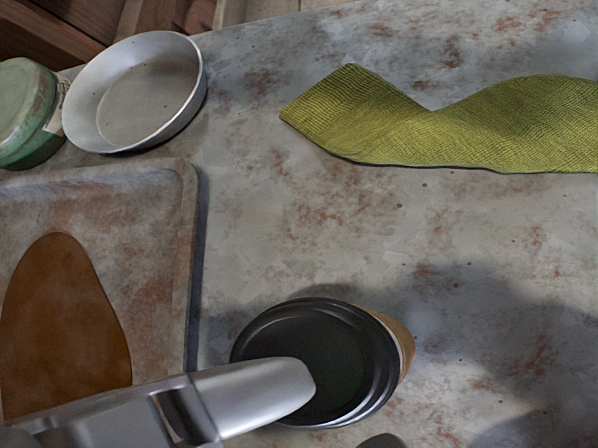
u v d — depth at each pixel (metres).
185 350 0.288
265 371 0.128
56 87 0.394
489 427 0.239
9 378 0.366
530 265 0.255
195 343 0.316
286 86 0.342
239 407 0.120
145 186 0.356
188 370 0.313
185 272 0.299
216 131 0.354
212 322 0.315
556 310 0.244
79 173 0.357
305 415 0.171
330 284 0.293
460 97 0.293
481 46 0.297
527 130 0.257
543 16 0.286
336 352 0.176
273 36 0.360
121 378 0.324
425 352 0.263
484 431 0.240
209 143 0.353
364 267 0.289
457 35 0.305
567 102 0.258
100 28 0.768
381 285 0.282
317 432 0.272
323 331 0.180
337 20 0.343
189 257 0.301
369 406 0.169
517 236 0.261
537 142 0.254
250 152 0.338
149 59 0.396
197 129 0.361
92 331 0.344
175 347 0.289
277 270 0.308
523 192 0.266
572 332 0.238
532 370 0.240
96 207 0.374
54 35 0.568
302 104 0.323
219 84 0.366
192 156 0.356
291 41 0.352
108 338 0.337
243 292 0.313
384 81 0.308
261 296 0.308
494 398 0.243
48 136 0.396
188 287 0.297
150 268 0.339
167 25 0.868
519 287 0.254
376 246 0.289
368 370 0.168
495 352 0.250
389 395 0.174
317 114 0.317
